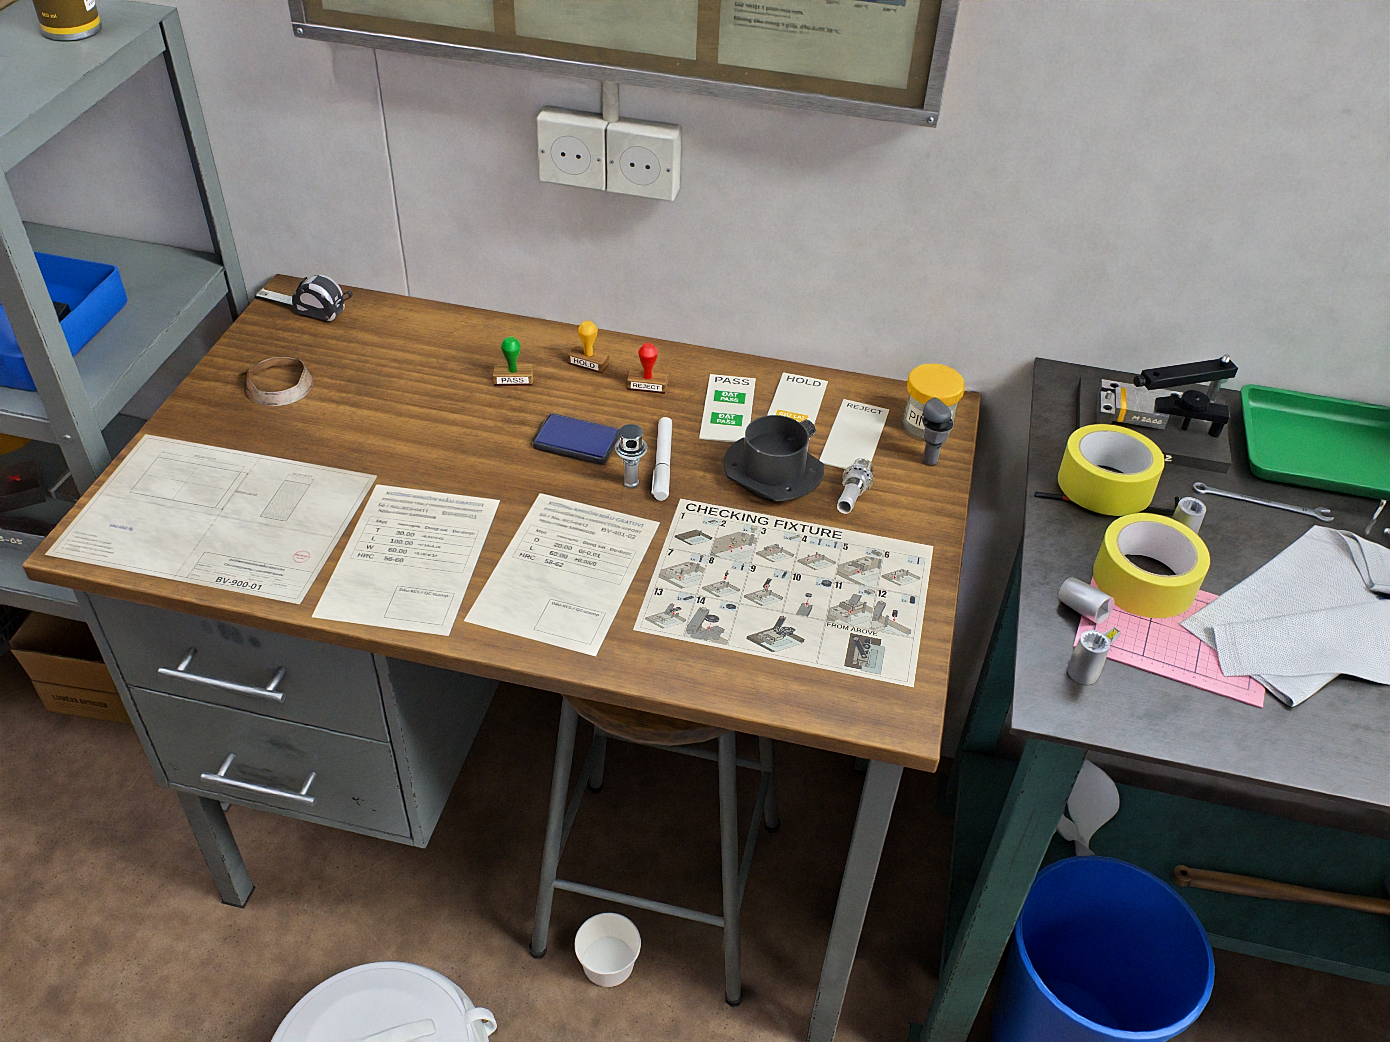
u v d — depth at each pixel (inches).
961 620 76.64
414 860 78.69
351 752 60.21
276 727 60.25
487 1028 68.24
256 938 74.59
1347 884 72.62
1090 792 74.96
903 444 61.84
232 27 60.93
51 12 56.64
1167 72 52.30
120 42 57.74
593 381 64.52
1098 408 58.37
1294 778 45.05
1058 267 59.39
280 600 53.00
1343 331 58.24
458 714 66.14
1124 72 52.70
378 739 58.88
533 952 74.11
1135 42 51.80
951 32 51.71
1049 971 73.94
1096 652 46.56
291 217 67.82
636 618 53.02
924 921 76.99
